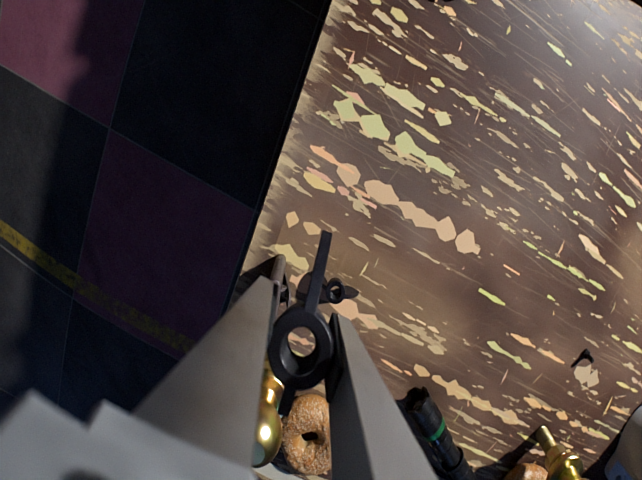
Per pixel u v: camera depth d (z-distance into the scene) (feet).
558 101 1.436
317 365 0.440
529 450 1.742
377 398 0.381
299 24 3.818
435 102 1.441
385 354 1.642
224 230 4.226
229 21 3.813
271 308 0.448
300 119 1.455
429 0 1.372
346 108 1.446
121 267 4.311
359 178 1.497
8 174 4.101
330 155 1.479
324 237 0.499
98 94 3.944
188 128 4.016
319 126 1.459
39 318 4.451
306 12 3.797
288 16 3.804
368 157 1.481
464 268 1.567
